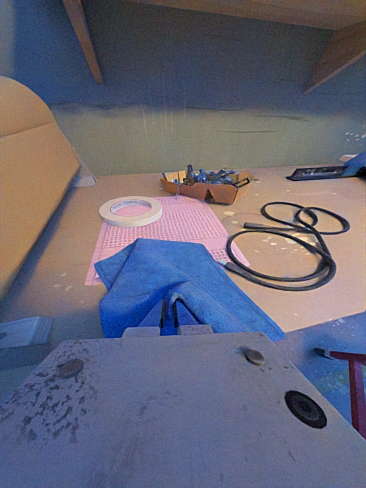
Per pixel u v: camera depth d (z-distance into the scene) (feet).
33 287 0.606
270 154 1.832
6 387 0.394
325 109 1.528
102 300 0.487
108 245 0.782
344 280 0.661
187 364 0.165
